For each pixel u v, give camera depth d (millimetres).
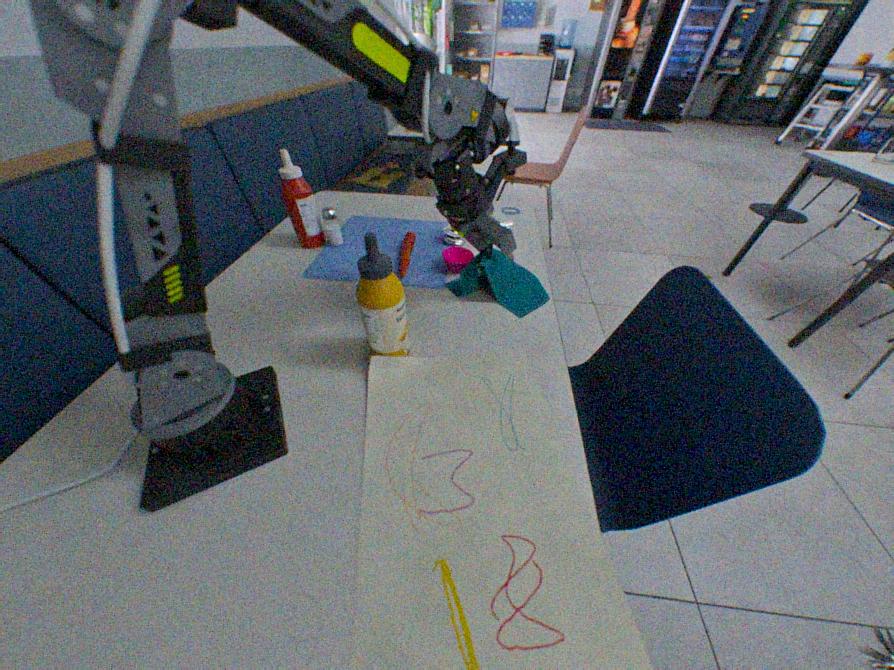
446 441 373
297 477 341
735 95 5615
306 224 662
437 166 362
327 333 506
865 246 2310
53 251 616
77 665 233
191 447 313
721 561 879
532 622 257
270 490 330
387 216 839
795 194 2586
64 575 273
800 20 4788
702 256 2150
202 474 326
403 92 275
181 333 262
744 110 5593
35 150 612
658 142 4630
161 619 254
